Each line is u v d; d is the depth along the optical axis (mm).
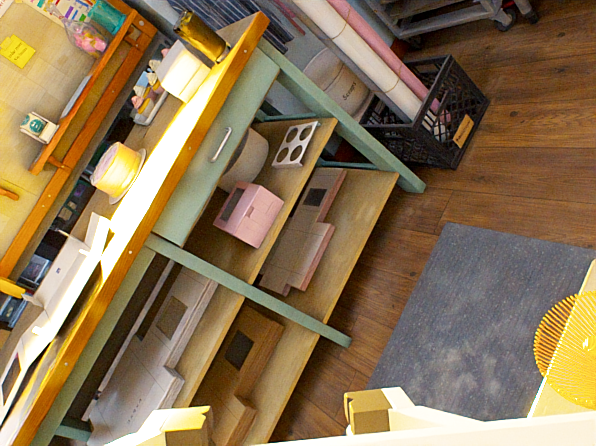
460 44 2131
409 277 1722
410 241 1799
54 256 3629
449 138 1905
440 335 1517
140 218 1260
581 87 1574
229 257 1671
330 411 1696
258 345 1786
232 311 1499
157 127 1566
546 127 1600
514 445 70
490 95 1854
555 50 1726
